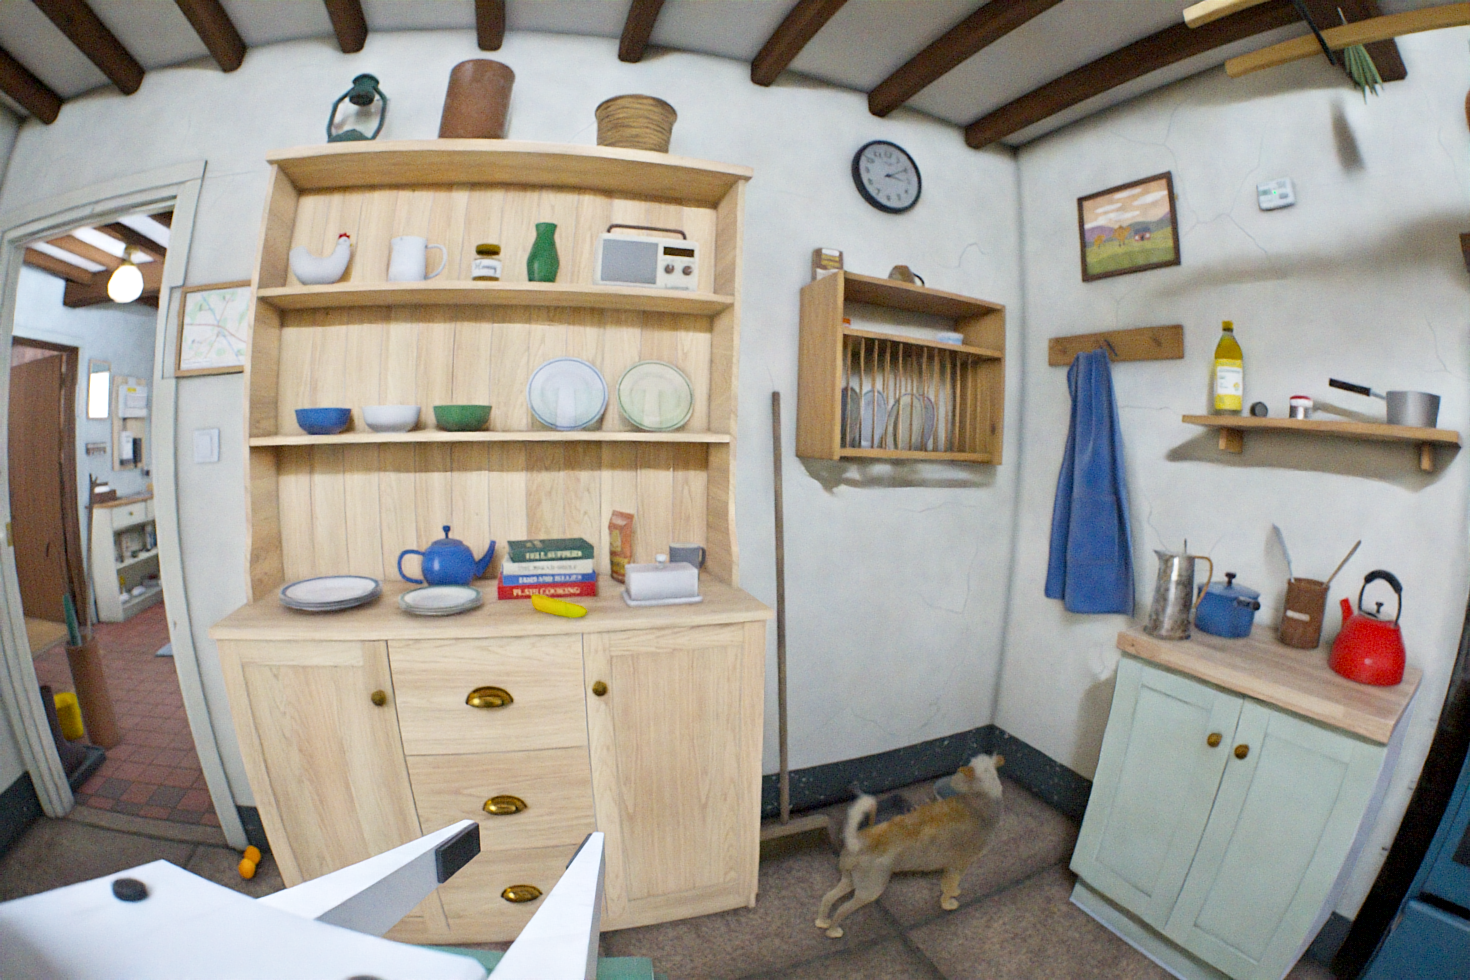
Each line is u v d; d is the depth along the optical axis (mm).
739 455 1740
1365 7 488
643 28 1278
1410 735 797
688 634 1288
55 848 789
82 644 1437
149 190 952
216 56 886
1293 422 1016
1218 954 879
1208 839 987
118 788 1239
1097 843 1286
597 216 1479
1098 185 1661
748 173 1402
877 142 1733
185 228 1028
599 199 1474
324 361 1263
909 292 1641
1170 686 1144
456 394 1411
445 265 1351
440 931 1135
